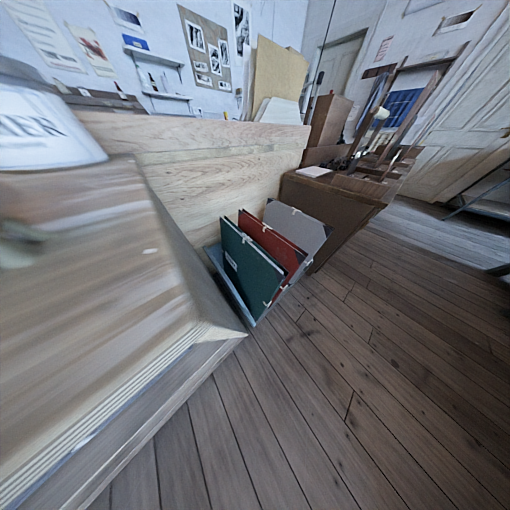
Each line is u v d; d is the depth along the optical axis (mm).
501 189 1626
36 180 136
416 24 1539
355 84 2126
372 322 774
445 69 1537
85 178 144
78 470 148
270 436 480
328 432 489
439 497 406
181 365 215
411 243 1337
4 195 51
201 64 1712
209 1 1479
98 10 1136
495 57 1323
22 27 999
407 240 1372
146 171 339
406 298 892
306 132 665
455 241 1377
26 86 129
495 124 1476
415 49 1615
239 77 2070
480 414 528
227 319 197
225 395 551
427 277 1025
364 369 620
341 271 1050
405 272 1057
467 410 535
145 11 1274
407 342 704
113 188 124
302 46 2394
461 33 1387
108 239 69
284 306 833
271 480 420
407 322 778
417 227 1565
